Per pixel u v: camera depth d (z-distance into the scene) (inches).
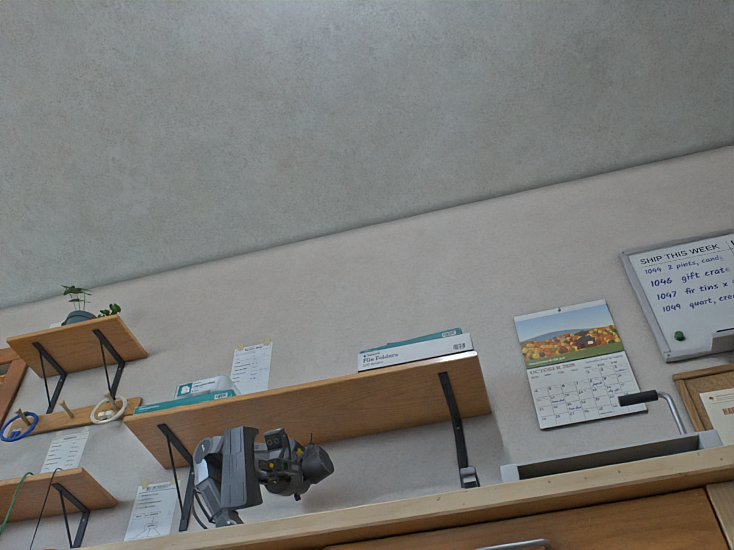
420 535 43.08
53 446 87.03
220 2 79.63
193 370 90.54
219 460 65.99
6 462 87.16
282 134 91.99
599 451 43.71
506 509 41.88
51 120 89.47
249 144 92.90
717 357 71.30
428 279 91.42
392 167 96.10
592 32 83.33
